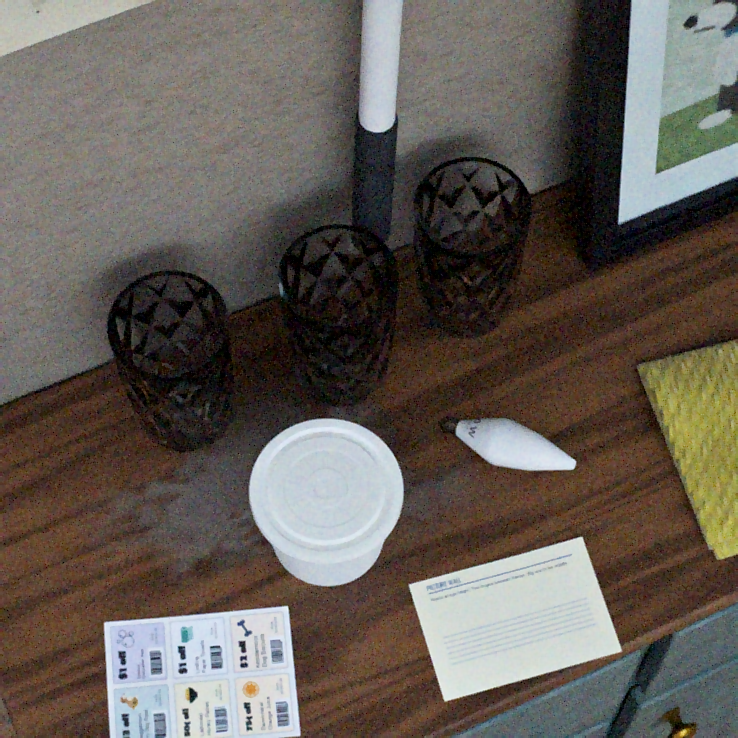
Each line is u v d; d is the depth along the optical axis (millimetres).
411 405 1231
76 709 1123
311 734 1116
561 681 1142
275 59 1041
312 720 1121
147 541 1180
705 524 1181
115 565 1172
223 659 1140
